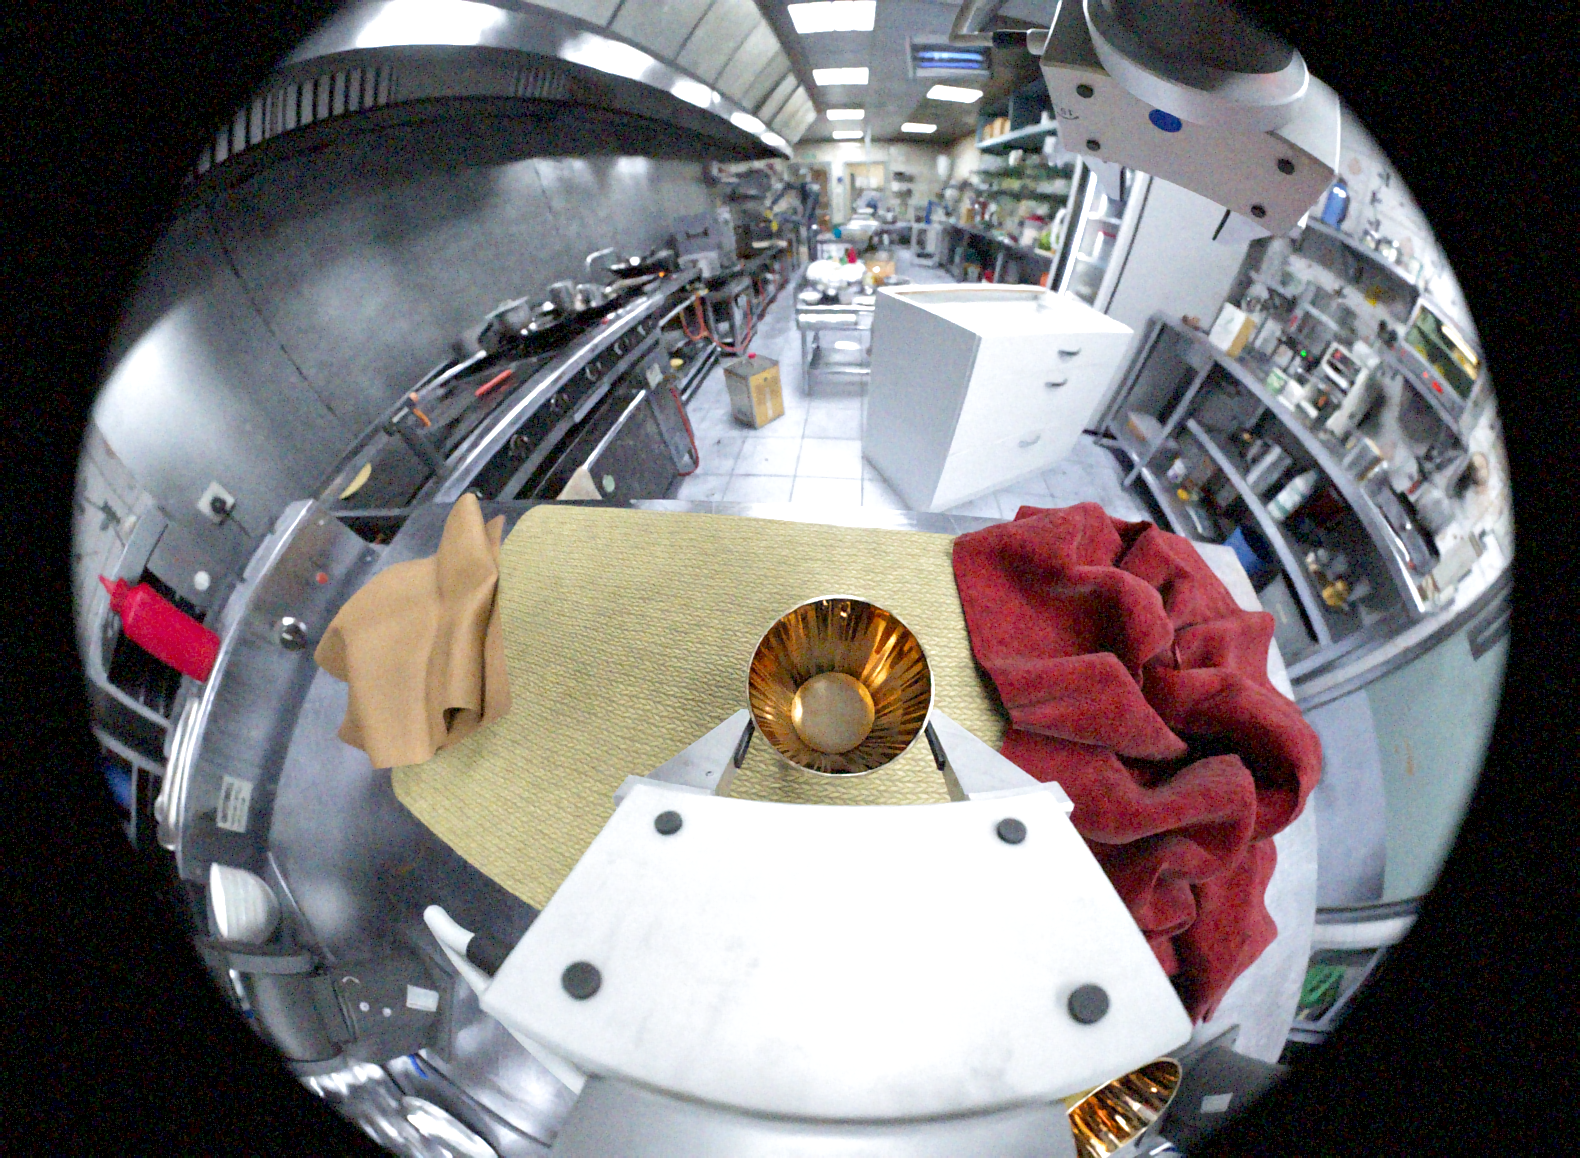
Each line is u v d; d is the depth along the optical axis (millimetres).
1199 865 73
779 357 2505
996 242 3604
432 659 213
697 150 2249
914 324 960
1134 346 1221
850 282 1632
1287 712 83
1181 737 150
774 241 3576
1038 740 167
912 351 1034
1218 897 68
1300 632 508
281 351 328
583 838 161
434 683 205
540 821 166
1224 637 156
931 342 933
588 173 1264
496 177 785
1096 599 195
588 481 833
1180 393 1371
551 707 212
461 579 273
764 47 1036
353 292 488
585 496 832
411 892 119
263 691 160
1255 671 156
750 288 2511
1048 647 206
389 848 136
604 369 934
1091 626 200
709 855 53
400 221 519
